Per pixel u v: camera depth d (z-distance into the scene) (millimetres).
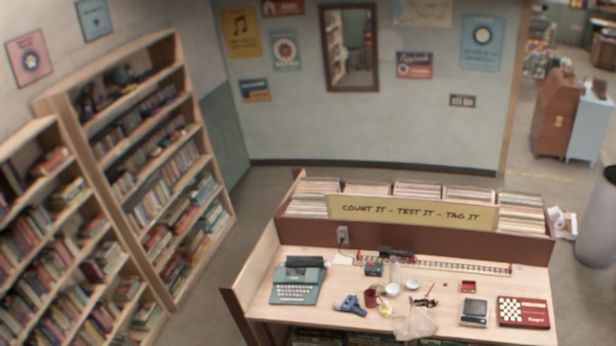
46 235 1913
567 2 9045
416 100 4117
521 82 7287
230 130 4289
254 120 4410
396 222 2514
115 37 2235
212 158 3520
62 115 1805
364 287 2505
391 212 2454
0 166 1616
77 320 2284
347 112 4291
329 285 2510
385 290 2464
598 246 3588
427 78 3899
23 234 1752
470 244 2590
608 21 9248
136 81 2484
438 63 3757
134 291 2853
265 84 4032
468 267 2617
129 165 2620
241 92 4109
